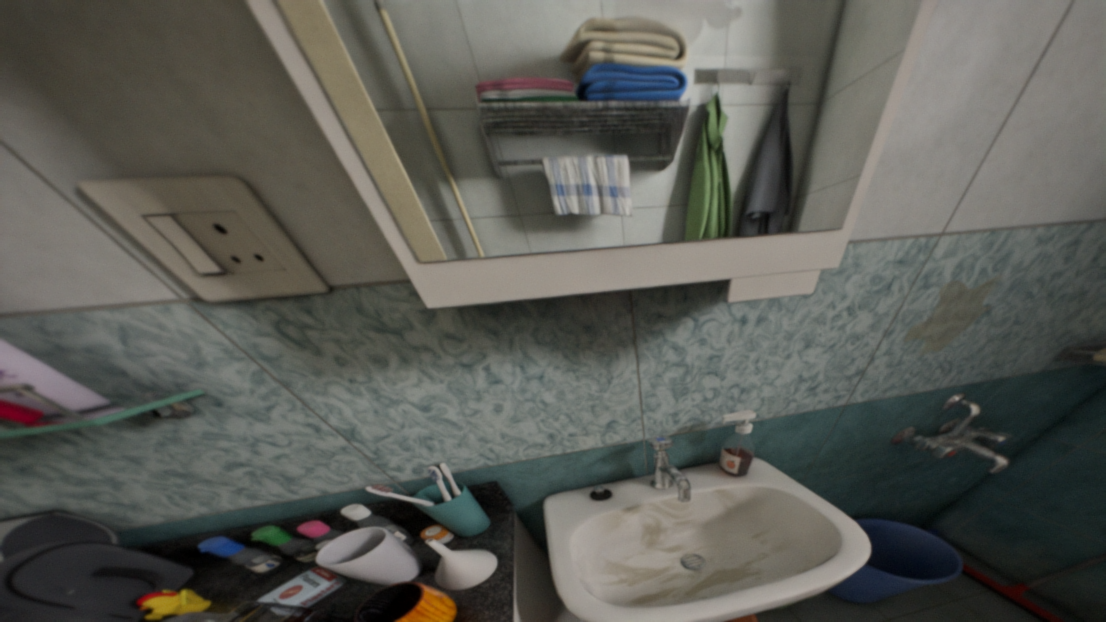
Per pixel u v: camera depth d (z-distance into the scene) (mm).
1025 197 385
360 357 347
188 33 190
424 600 326
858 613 1077
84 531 415
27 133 202
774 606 390
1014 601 1053
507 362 390
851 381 564
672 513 599
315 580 431
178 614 410
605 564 578
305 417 384
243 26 192
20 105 195
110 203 226
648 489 586
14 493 372
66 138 207
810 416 613
